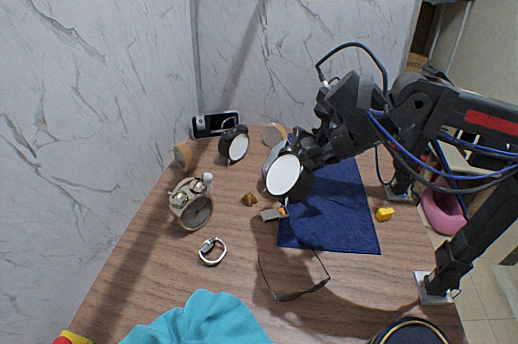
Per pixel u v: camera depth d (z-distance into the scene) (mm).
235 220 701
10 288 297
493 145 1193
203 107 1145
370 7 778
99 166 520
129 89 591
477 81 1708
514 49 1275
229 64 999
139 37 583
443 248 466
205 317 451
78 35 384
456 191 279
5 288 288
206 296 512
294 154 568
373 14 793
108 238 573
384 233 675
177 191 579
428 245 638
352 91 308
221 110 1147
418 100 289
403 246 637
